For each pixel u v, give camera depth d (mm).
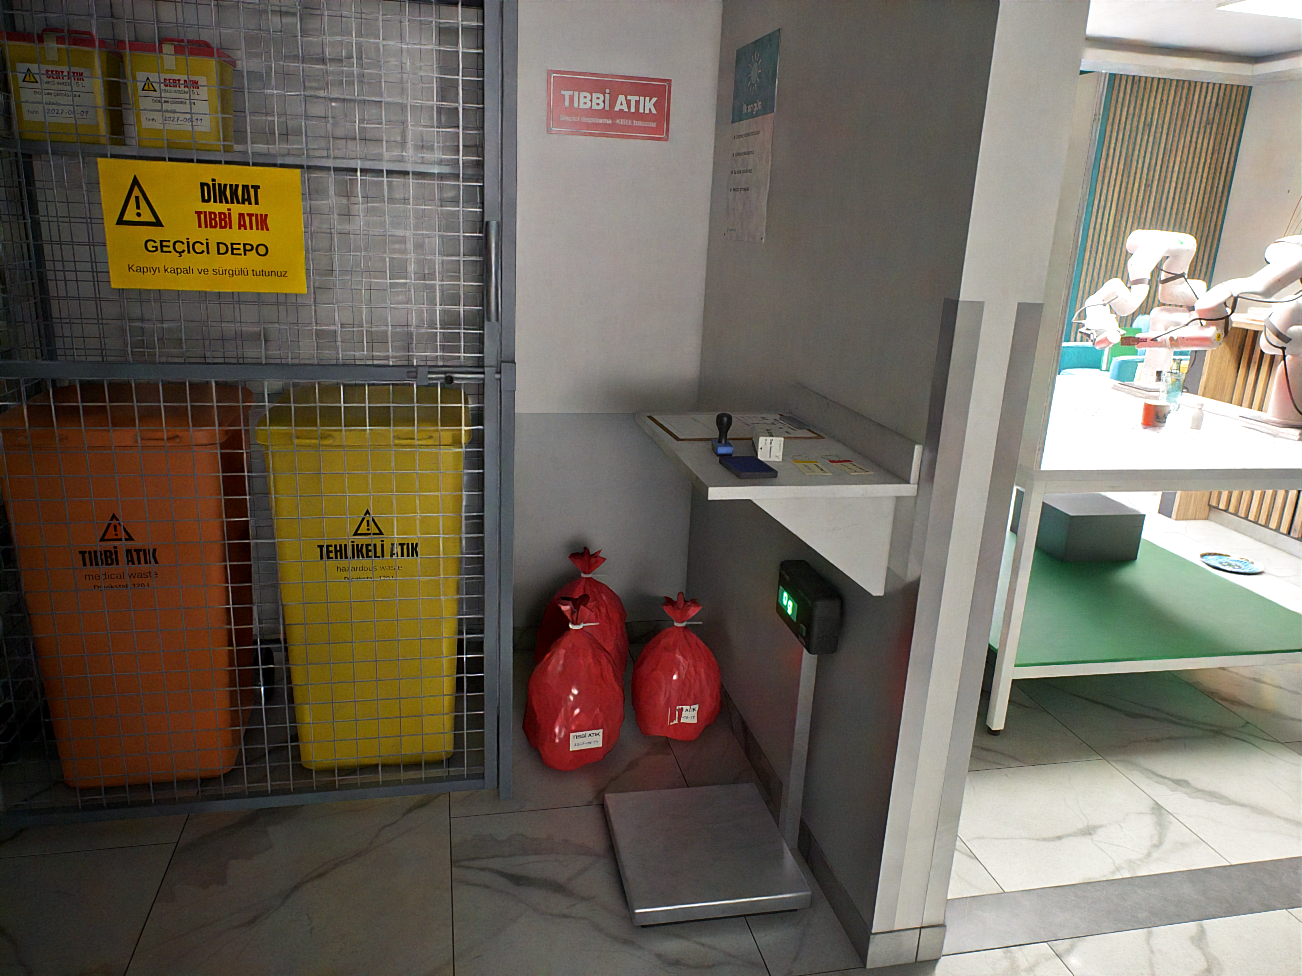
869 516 1714
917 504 1636
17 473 2012
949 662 1695
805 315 2124
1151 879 2152
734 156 2595
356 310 2713
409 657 2340
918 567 1636
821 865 2062
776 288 2302
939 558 1626
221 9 2434
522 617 3091
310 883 2008
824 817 2056
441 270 2732
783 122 2240
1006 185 1462
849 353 1900
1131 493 5387
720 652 2803
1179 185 7510
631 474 3033
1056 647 2790
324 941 1854
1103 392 3769
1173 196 7534
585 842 2182
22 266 2501
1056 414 3261
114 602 2147
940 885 1839
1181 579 3399
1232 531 4773
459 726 2640
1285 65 6649
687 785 2422
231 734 2342
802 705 2045
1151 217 7545
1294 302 2969
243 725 2510
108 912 1900
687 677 2559
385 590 2271
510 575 2159
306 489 2155
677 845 2091
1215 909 2066
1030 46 1408
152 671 2220
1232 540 4629
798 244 2158
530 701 2439
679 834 2129
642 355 2931
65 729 2216
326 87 2536
